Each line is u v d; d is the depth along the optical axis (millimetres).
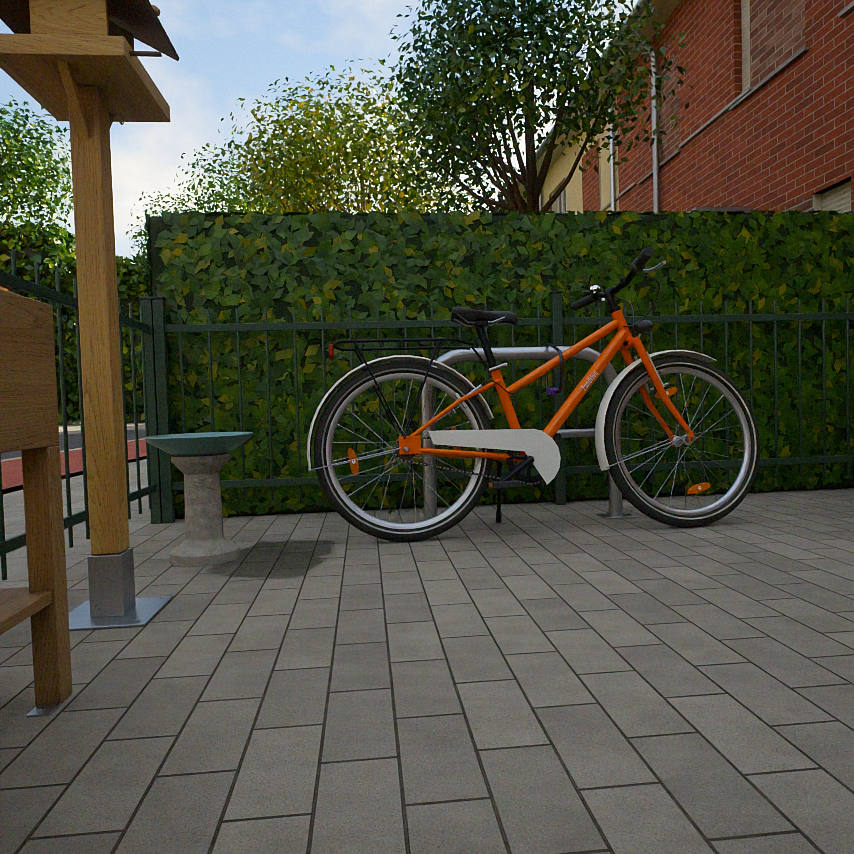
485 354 2169
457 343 2726
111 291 1403
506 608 1390
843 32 5291
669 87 8237
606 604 1396
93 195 1371
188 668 1119
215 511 1906
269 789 757
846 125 5293
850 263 2883
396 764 802
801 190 5855
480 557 1851
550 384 2768
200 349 2624
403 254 2694
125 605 1409
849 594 1414
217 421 2637
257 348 2644
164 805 733
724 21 6972
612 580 1578
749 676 1020
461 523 2377
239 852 651
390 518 2526
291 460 2675
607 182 10375
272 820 700
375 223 2680
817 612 1305
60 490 1015
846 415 2851
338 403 2090
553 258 2751
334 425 2094
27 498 980
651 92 8498
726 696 955
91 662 1160
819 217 2866
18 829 698
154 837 678
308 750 841
